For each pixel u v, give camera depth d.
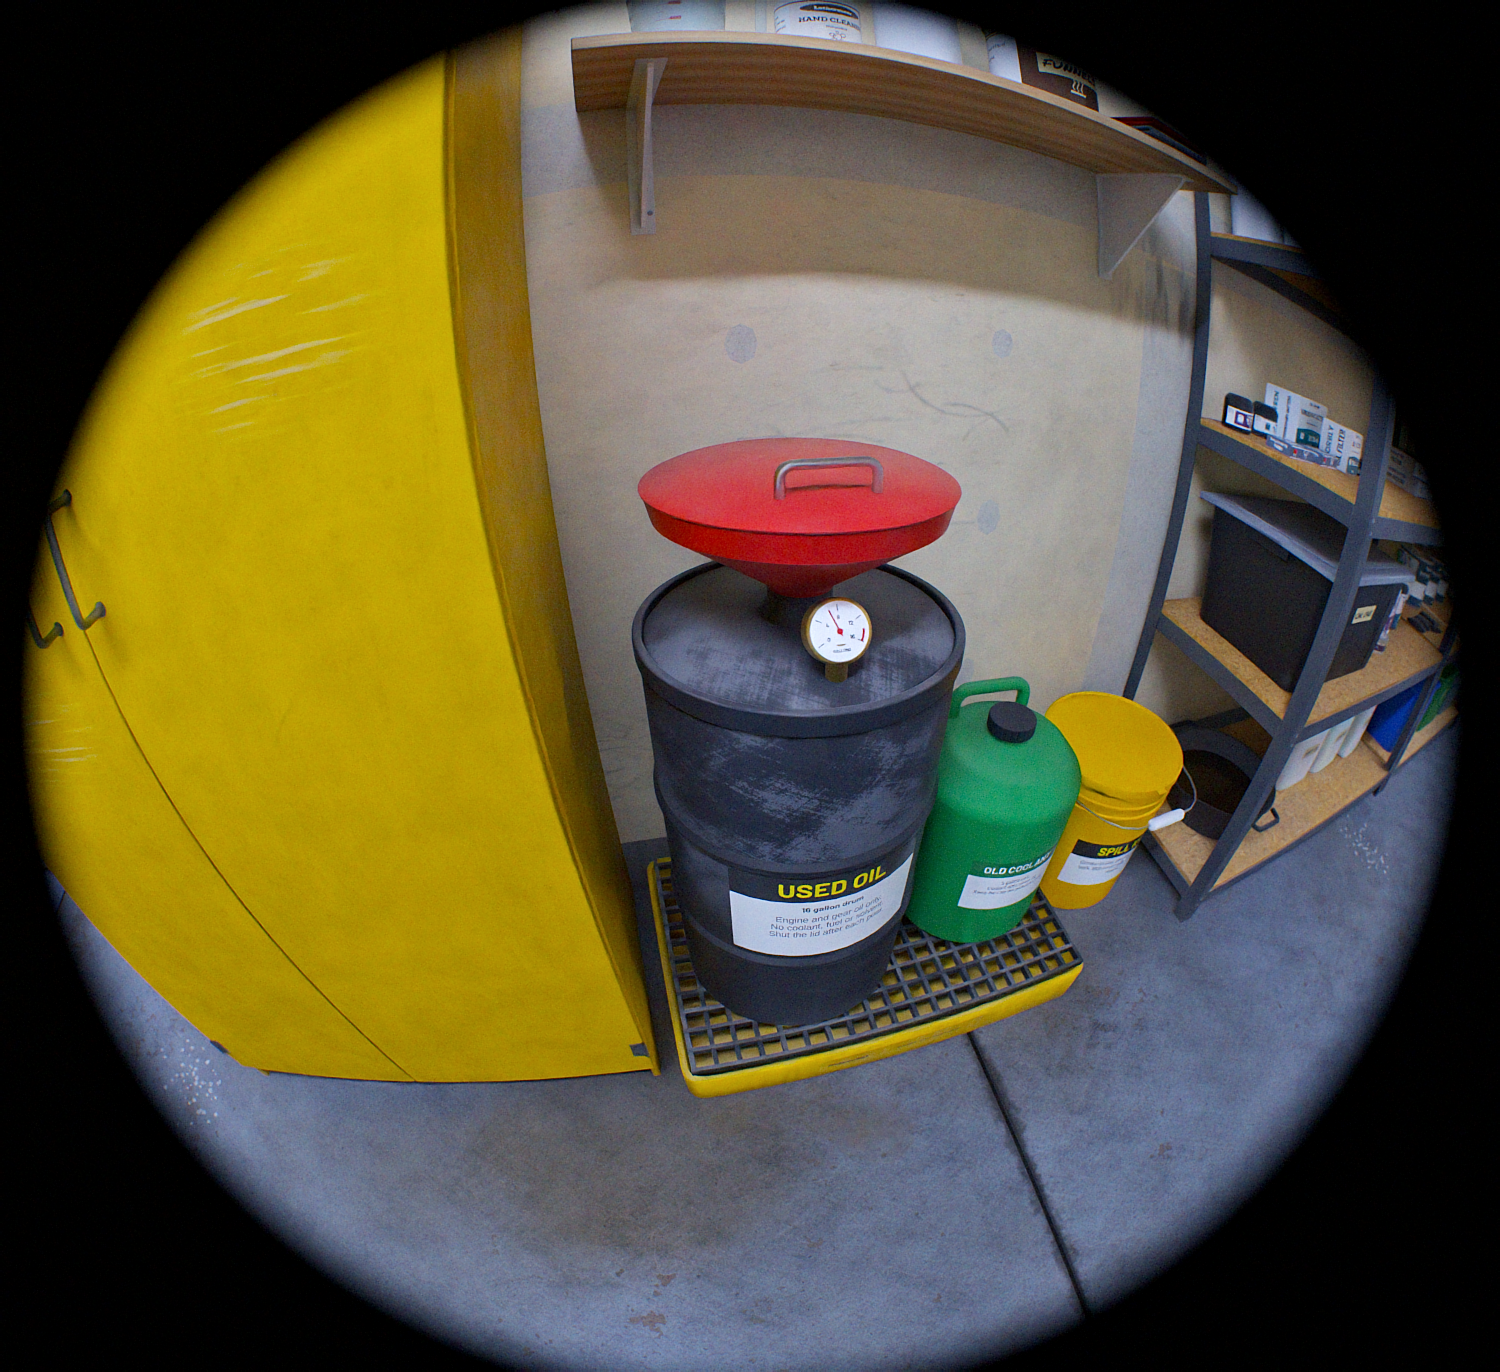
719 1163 0.845
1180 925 1.129
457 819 0.540
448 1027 0.754
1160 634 1.258
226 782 0.460
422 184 0.253
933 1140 0.851
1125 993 1.025
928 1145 0.844
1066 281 0.770
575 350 0.736
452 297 0.310
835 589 0.761
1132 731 1.120
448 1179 0.774
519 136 0.514
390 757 0.487
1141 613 1.206
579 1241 0.710
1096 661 1.255
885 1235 0.713
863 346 0.805
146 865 0.488
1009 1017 1.032
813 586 0.629
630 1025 0.815
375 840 0.535
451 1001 0.714
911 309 0.780
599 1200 0.779
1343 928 0.983
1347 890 1.069
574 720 0.794
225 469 0.319
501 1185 0.782
